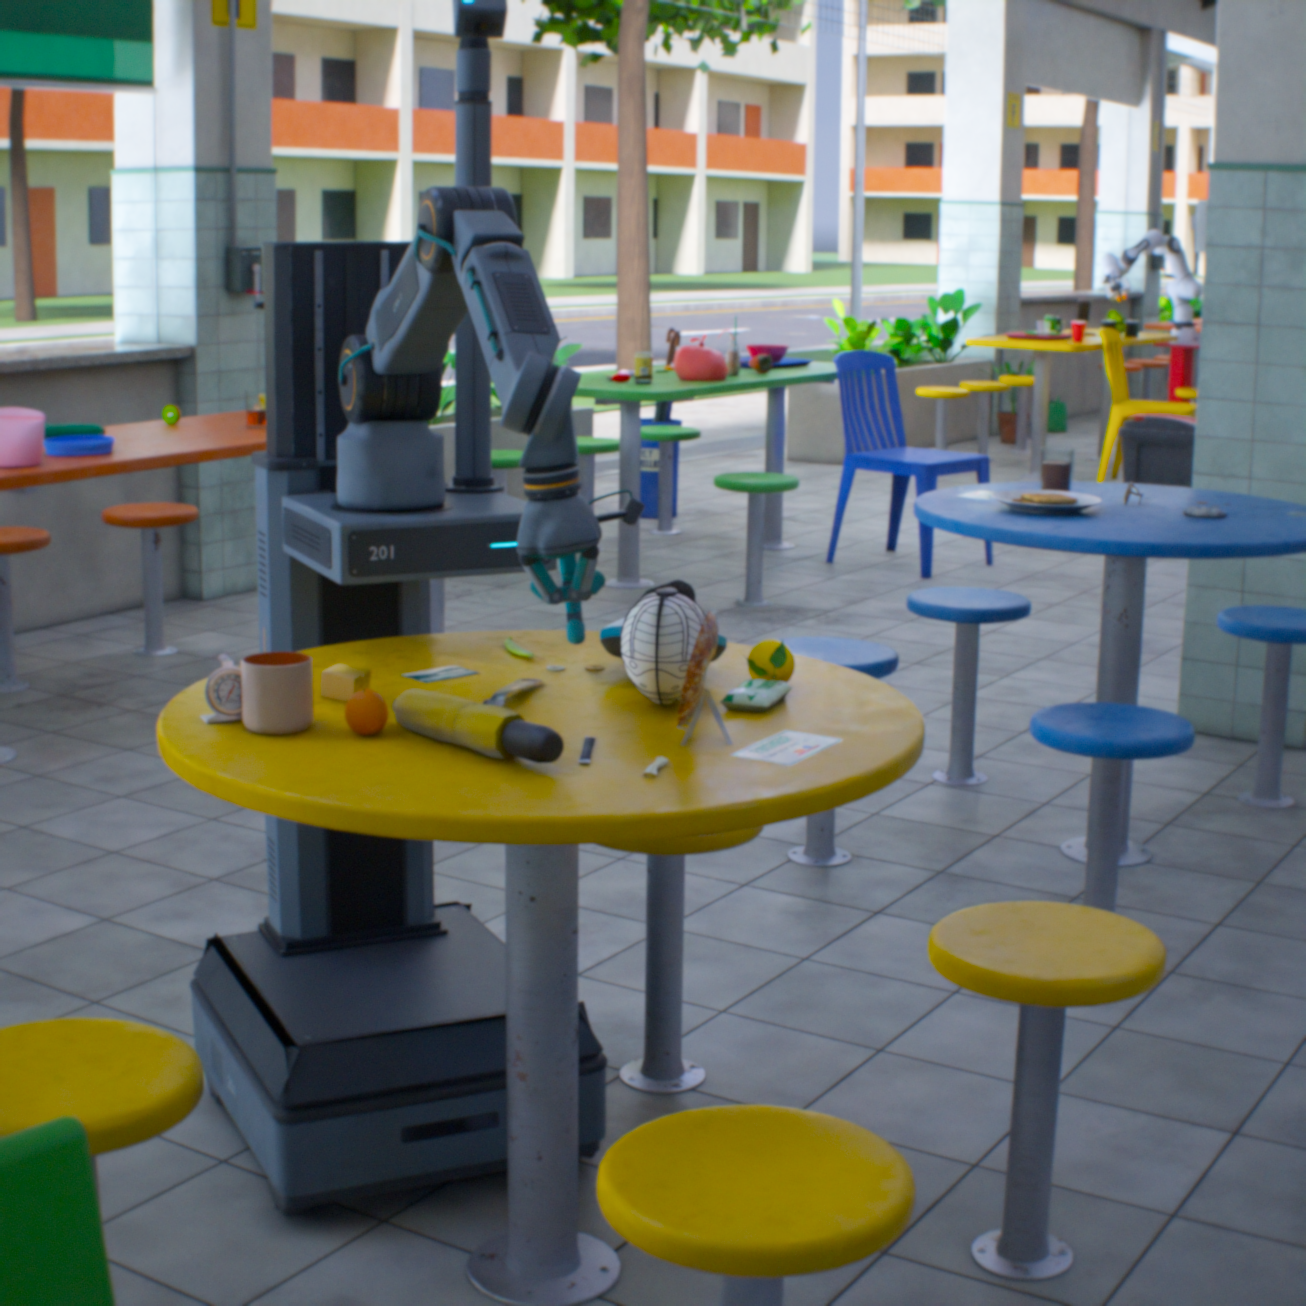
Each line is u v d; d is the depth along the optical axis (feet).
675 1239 5.591
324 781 6.583
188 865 13.341
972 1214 8.674
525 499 27.940
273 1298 7.885
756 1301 5.986
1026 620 22.121
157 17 21.585
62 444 15.638
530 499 6.755
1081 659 20.141
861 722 7.458
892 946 12.019
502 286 6.874
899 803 15.027
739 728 7.350
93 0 20.577
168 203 21.922
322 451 9.026
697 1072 10.147
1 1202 3.116
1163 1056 10.373
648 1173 5.965
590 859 13.627
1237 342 16.384
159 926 12.161
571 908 7.747
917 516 13.264
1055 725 11.465
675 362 23.747
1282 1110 9.686
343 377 8.409
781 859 13.672
